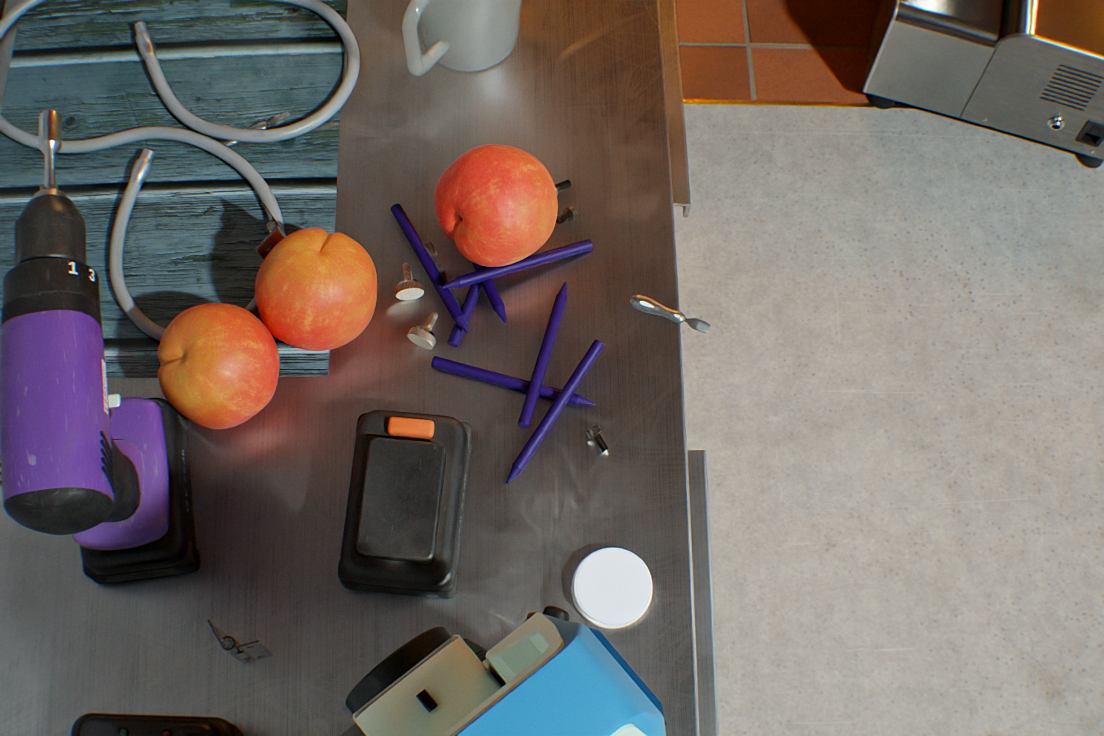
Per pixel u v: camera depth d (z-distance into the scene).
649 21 1.078
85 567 0.896
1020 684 1.775
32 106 1.046
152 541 0.868
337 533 0.936
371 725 0.620
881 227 2.001
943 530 1.848
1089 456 1.886
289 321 0.919
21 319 0.739
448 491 0.903
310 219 1.014
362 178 1.027
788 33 2.114
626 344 0.985
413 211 1.018
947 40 1.858
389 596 0.922
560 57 1.065
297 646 0.909
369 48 1.066
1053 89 1.885
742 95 2.073
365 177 1.027
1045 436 1.895
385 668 0.642
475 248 0.948
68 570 0.923
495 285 0.999
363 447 0.912
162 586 0.921
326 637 0.912
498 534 0.937
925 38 1.869
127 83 1.054
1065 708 1.764
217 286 0.995
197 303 0.990
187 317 0.909
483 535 0.937
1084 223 2.012
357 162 1.032
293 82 1.054
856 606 1.811
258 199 1.019
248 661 0.903
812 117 2.062
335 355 0.979
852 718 1.760
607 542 0.937
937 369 1.927
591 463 0.955
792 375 1.920
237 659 0.888
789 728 1.755
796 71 2.090
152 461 0.873
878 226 2.001
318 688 0.900
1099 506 1.861
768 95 2.074
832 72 2.091
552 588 0.925
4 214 1.014
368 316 0.945
